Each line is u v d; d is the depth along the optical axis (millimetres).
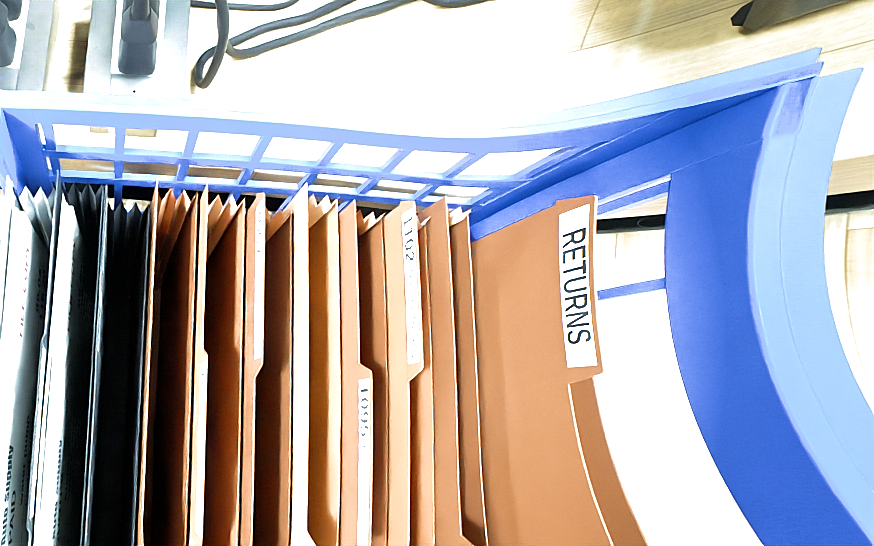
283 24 405
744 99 283
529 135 280
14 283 313
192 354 314
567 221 287
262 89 403
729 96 279
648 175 297
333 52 408
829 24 399
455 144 286
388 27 411
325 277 326
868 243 542
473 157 299
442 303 295
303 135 291
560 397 282
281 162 327
